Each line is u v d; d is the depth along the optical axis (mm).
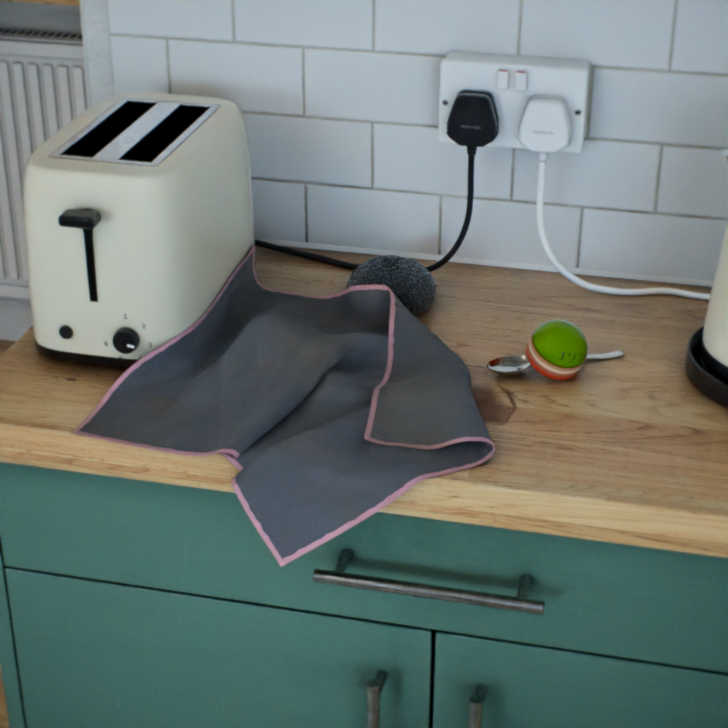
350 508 1197
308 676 1364
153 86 1566
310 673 1361
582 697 1300
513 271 1553
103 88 1584
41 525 1355
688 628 1240
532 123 1421
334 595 1313
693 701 1274
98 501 1327
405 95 1504
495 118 1434
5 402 1296
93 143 1385
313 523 1208
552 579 1250
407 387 1286
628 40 1426
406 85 1499
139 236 1280
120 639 1398
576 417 1274
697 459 1212
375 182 1557
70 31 3039
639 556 1219
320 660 1351
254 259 1513
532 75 1421
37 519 1353
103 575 1366
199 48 1534
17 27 3062
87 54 1571
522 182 1518
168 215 1282
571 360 1316
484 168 1521
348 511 1198
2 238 3213
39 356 1376
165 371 1330
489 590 1270
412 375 1330
